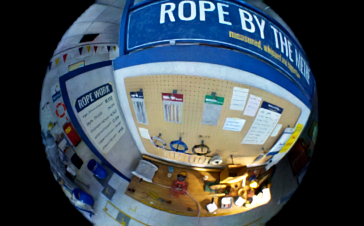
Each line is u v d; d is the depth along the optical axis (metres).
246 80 0.370
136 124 0.736
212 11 0.213
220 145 0.641
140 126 0.735
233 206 0.428
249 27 0.197
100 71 0.396
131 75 0.513
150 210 0.831
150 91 0.527
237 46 0.306
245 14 0.140
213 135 0.600
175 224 0.598
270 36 0.149
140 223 0.492
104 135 0.514
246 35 0.242
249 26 0.192
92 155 1.556
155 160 1.038
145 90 0.531
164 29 0.340
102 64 0.387
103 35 1.020
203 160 0.798
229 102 0.447
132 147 0.906
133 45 0.417
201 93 0.463
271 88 0.324
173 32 0.346
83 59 1.473
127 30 0.346
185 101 0.511
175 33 0.348
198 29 0.311
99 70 0.384
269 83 0.317
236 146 0.612
